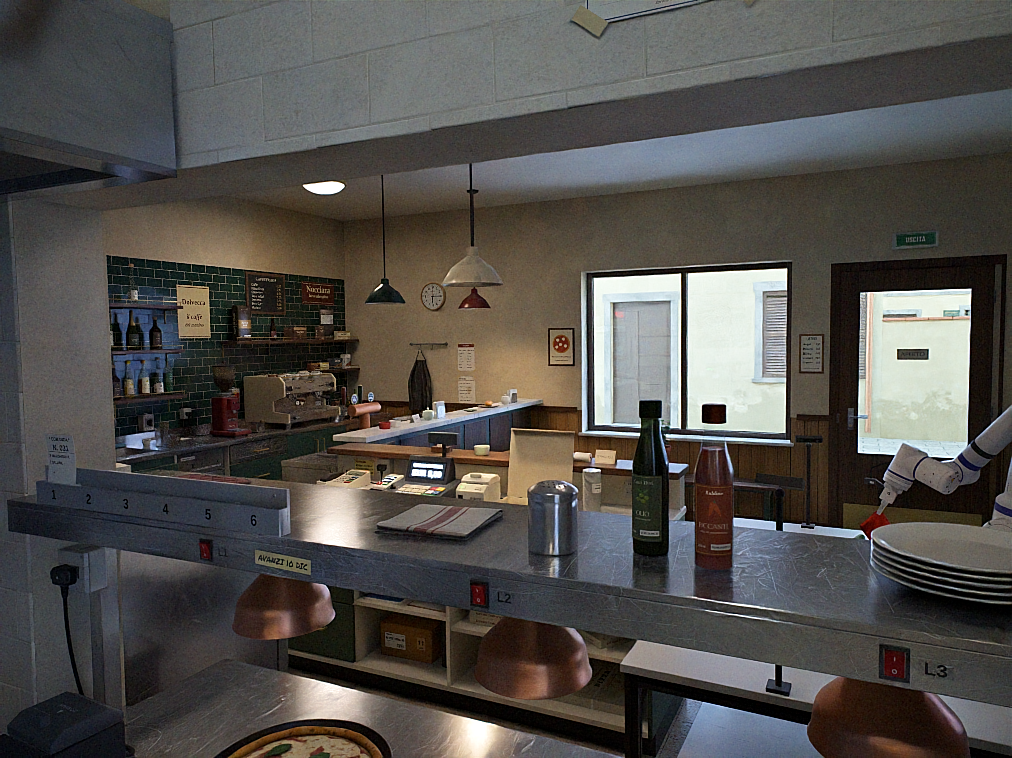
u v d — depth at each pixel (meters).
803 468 6.236
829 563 0.949
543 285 7.189
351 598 3.561
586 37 0.899
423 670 3.501
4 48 0.958
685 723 3.234
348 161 1.181
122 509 1.262
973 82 0.852
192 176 1.278
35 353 1.478
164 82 1.174
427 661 3.575
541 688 1.032
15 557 1.488
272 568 1.114
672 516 3.226
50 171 1.329
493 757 1.437
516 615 0.933
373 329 8.124
